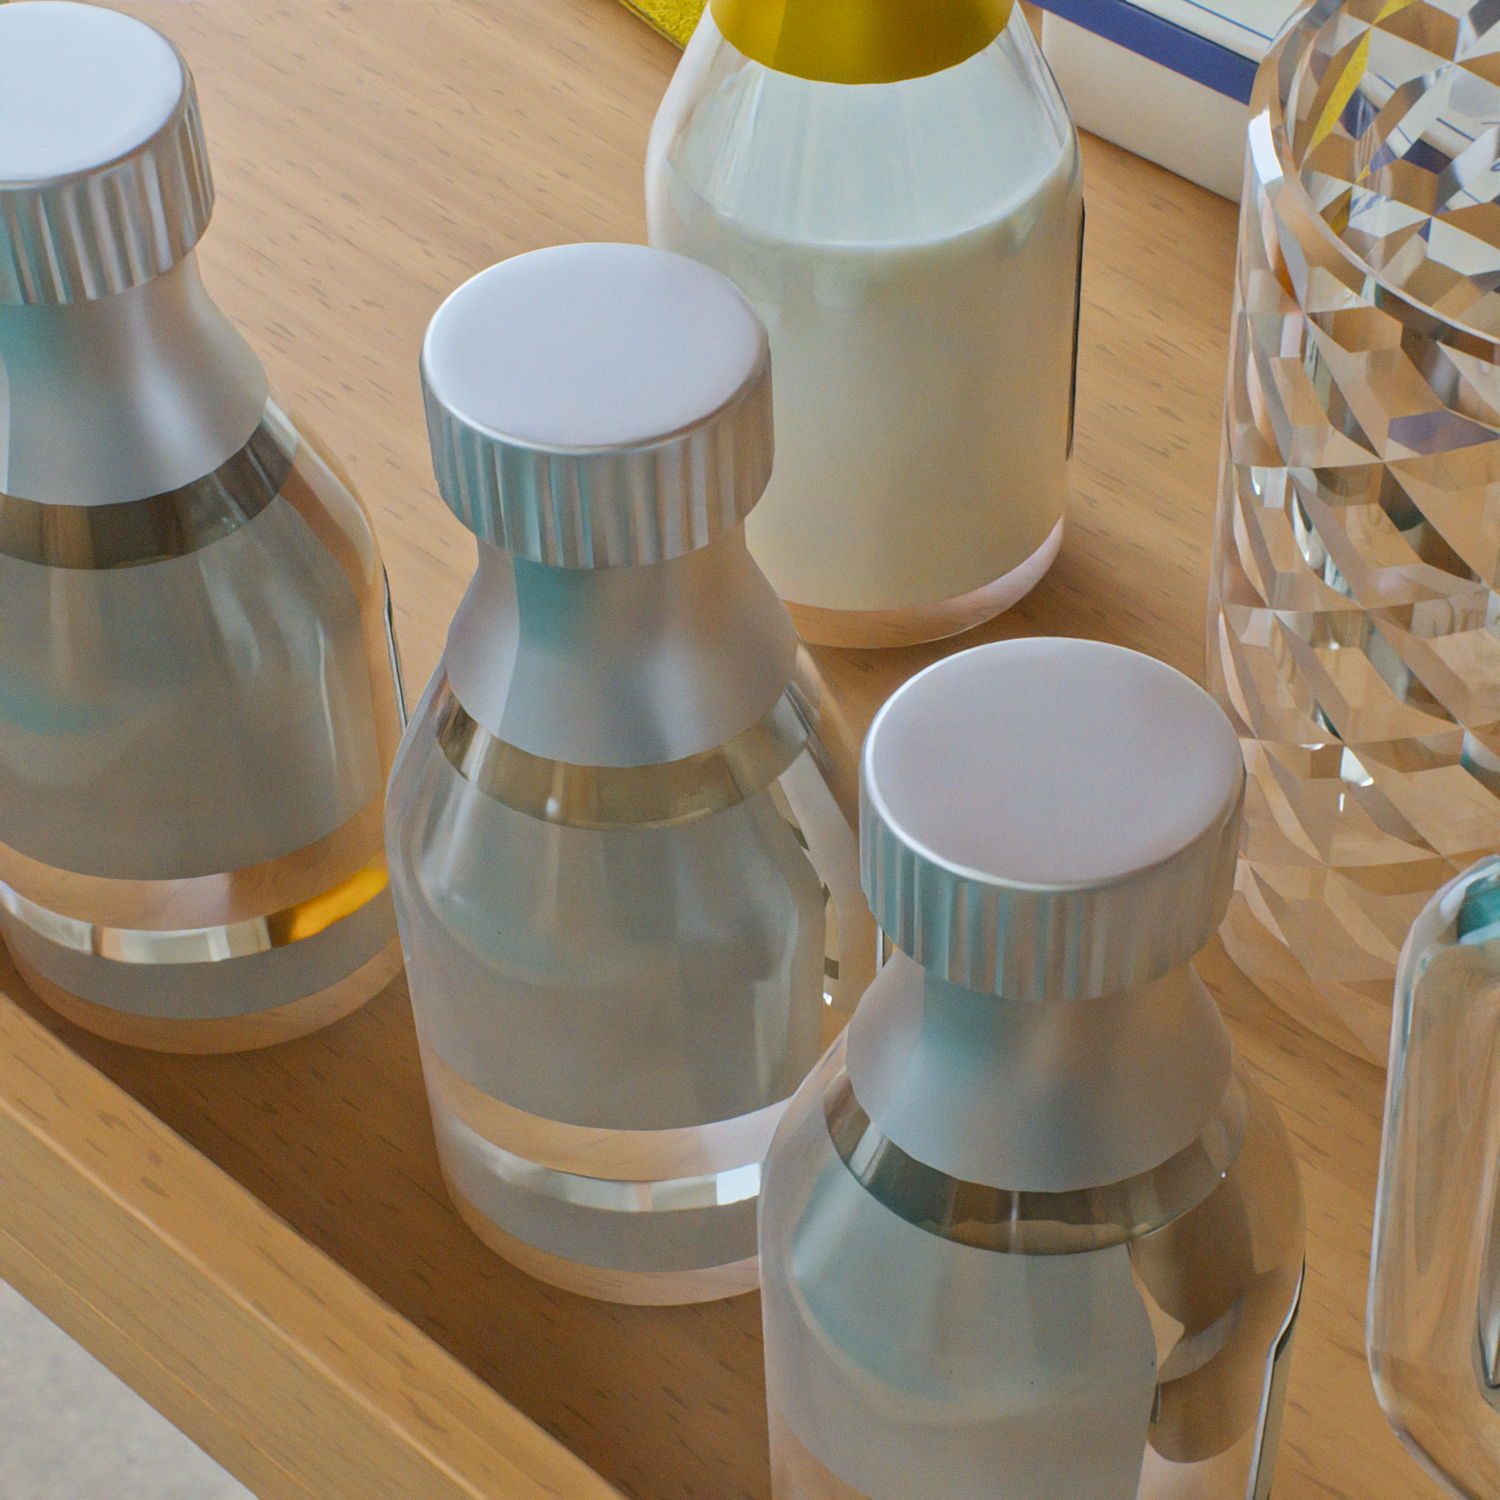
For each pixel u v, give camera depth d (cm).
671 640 45.1
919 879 38.7
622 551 43.3
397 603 62.9
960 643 62.1
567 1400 53.6
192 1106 56.8
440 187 69.1
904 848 38.6
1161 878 38.4
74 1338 56.5
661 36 71.5
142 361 47.9
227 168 69.5
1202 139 67.5
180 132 45.7
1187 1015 41.9
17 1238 55.2
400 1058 57.3
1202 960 58.0
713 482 42.9
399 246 68.1
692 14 70.7
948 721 39.4
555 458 42.1
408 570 63.3
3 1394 75.5
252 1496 74.0
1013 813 38.7
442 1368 48.9
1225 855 39.1
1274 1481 52.6
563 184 69.0
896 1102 42.3
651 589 44.3
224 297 67.4
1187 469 64.3
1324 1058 56.9
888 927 40.0
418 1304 54.6
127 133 45.3
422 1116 56.6
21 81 45.9
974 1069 41.4
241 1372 51.5
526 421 42.2
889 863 39.1
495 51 71.3
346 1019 57.7
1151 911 38.6
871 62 53.3
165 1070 57.3
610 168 69.3
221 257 68.1
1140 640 62.0
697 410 42.3
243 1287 49.7
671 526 43.2
